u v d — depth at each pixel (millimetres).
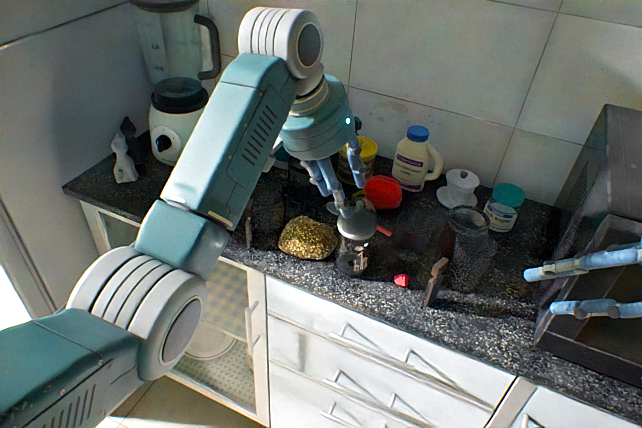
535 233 1004
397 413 959
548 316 731
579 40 880
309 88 520
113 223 1191
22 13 889
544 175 1064
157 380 1580
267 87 457
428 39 997
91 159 1159
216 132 445
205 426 1472
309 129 540
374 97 1132
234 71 466
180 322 395
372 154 1054
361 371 999
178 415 1493
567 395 776
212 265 464
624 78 885
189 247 410
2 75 891
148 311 371
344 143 581
